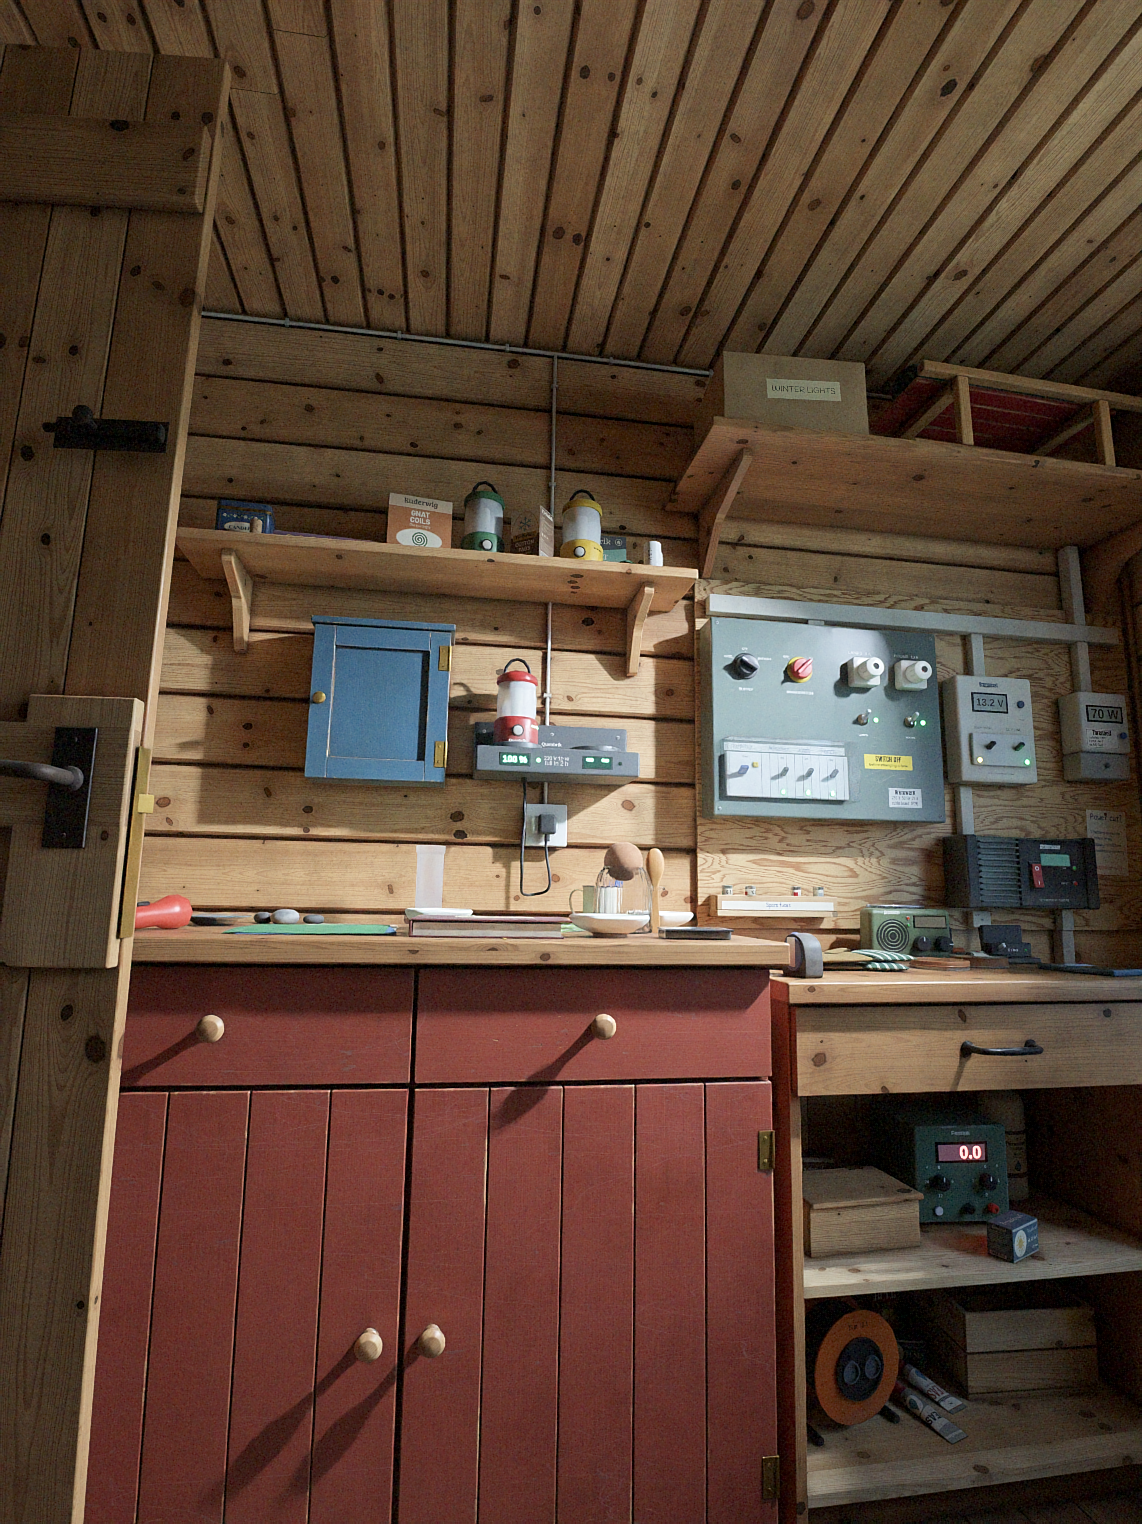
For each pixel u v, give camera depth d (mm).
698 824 1620
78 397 878
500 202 1376
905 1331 1397
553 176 1323
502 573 1506
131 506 864
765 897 1564
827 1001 1137
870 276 1520
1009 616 1820
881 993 1152
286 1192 958
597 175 1316
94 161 904
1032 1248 1220
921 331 1666
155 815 1468
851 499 1666
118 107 943
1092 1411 1236
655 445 1757
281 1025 988
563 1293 990
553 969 1053
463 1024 1023
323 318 1667
